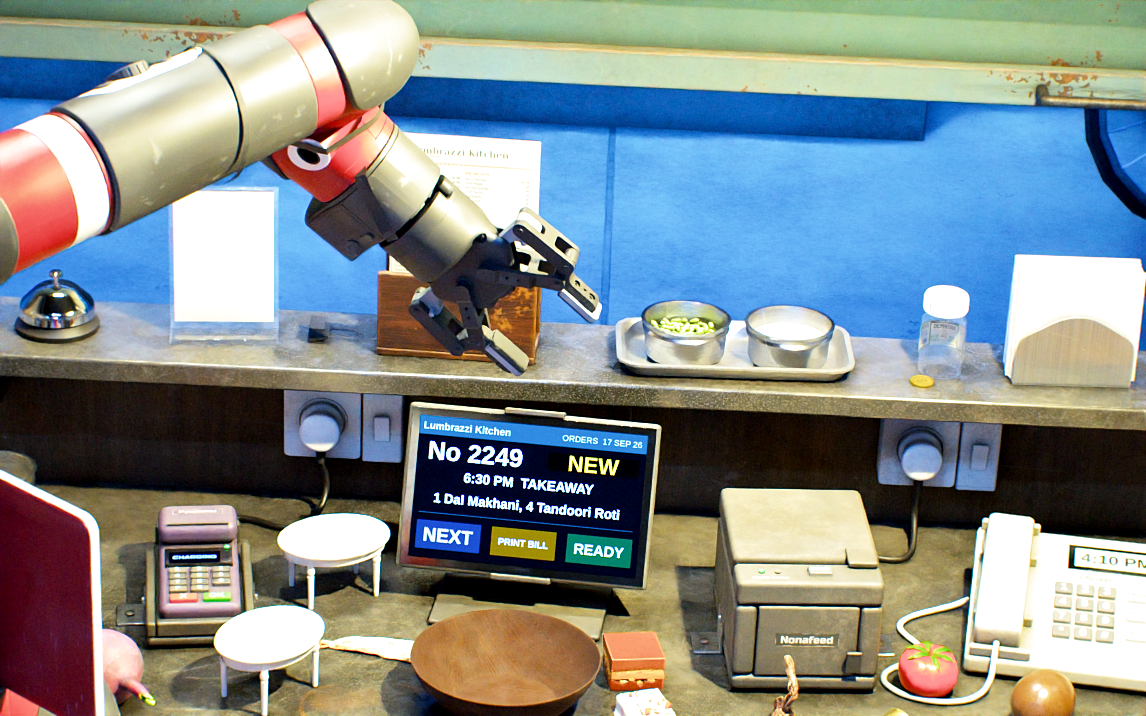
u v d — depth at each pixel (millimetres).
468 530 2960
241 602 2943
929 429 3105
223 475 3186
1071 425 3006
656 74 3131
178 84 2051
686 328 3053
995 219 6516
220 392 3146
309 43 2122
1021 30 3128
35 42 3133
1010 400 3004
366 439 3127
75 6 3136
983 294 6133
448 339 2401
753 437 3153
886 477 3131
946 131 7014
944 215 6525
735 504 2935
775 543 2864
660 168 6714
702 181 6651
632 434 2945
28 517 1975
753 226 6420
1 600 2022
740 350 3085
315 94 2113
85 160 1992
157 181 2028
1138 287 3005
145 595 2931
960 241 6391
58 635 1991
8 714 2076
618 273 6152
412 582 3024
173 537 2980
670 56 3123
